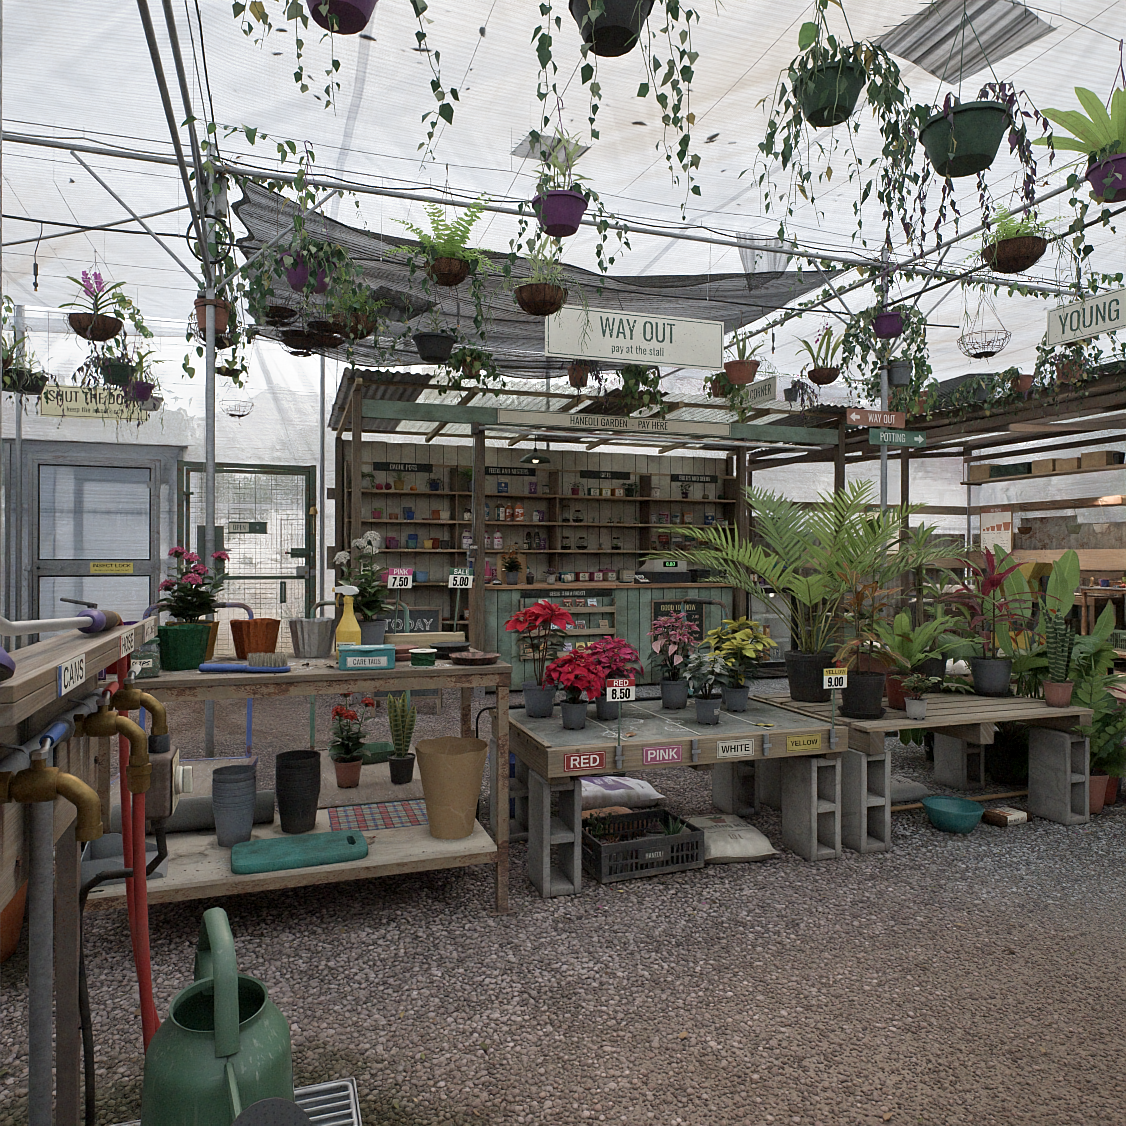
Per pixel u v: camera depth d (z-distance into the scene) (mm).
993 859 3116
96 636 1300
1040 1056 1890
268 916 2607
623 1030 1991
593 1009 2080
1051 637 3603
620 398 7128
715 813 3690
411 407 6545
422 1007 2091
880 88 2645
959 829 3401
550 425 6915
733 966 2298
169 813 1388
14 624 892
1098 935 2498
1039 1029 1999
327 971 2271
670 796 3938
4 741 986
